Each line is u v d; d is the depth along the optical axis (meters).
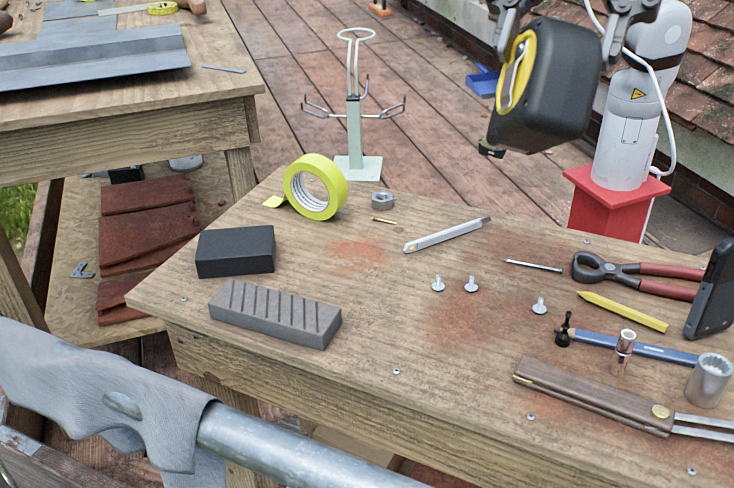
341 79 3.262
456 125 2.756
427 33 3.874
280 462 0.571
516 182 2.328
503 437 0.585
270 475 0.579
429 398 0.613
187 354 0.796
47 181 2.055
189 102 1.034
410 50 3.616
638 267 0.755
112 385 0.644
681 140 1.984
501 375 0.635
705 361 0.591
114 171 1.925
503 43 0.483
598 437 0.570
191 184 1.923
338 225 0.871
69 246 1.681
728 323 0.666
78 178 1.996
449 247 0.821
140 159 1.092
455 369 0.643
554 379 0.607
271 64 3.485
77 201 1.877
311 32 3.960
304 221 0.882
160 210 1.768
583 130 0.440
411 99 3.013
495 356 0.657
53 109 0.991
